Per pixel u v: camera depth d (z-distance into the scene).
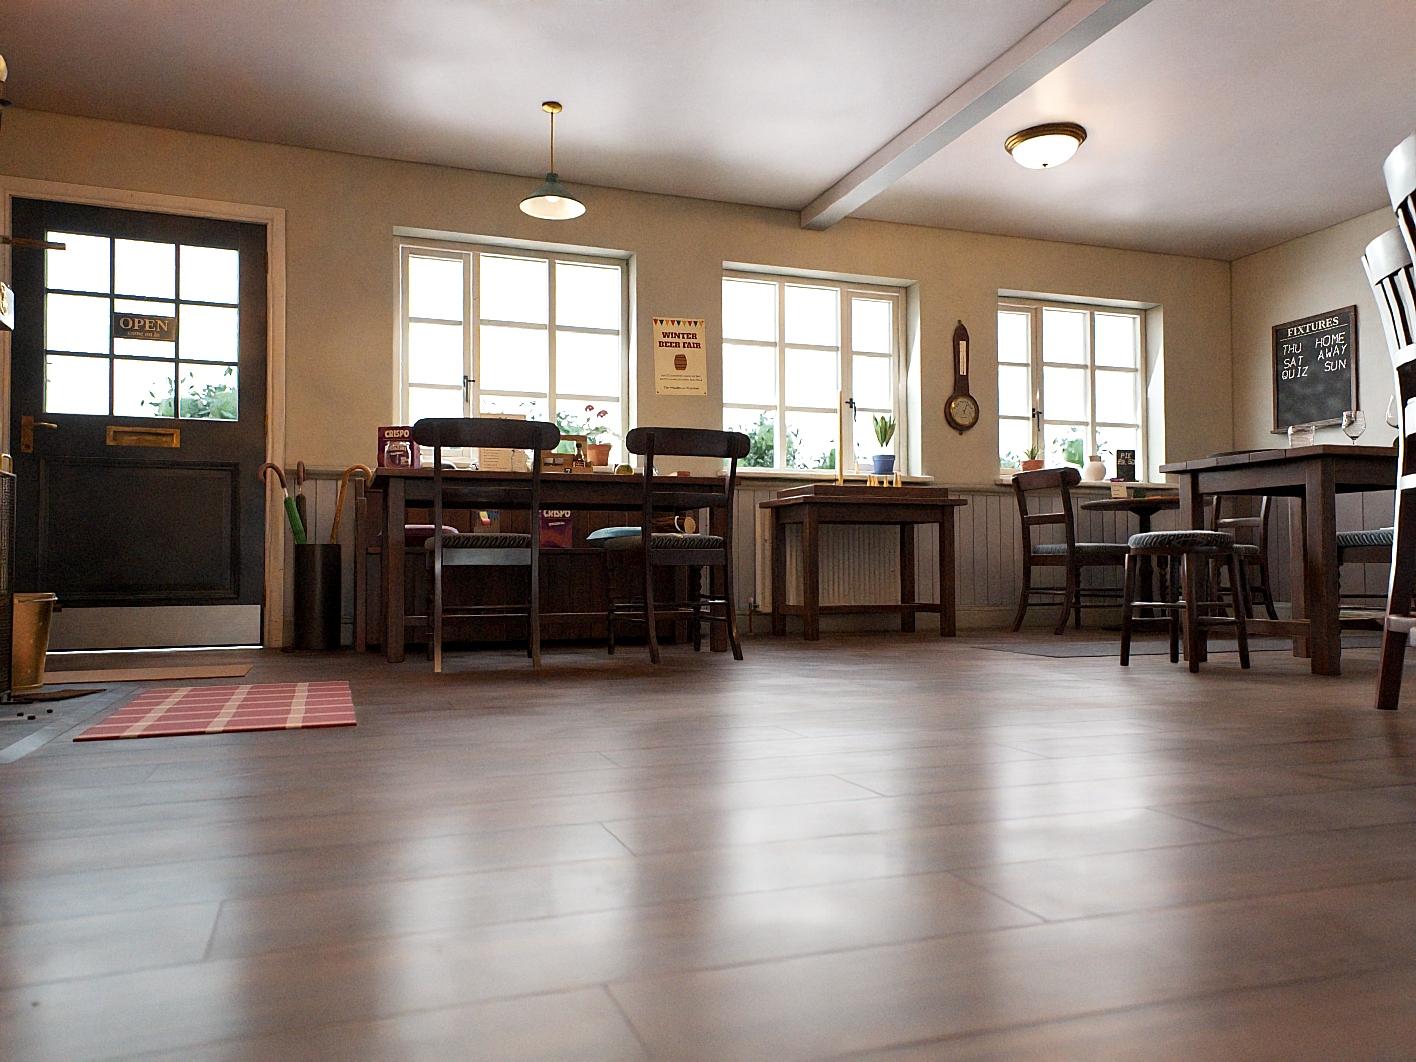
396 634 4.052
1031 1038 0.782
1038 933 1.005
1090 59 4.264
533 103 4.614
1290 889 1.149
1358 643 4.918
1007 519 6.387
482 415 4.635
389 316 5.197
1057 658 4.115
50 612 3.144
